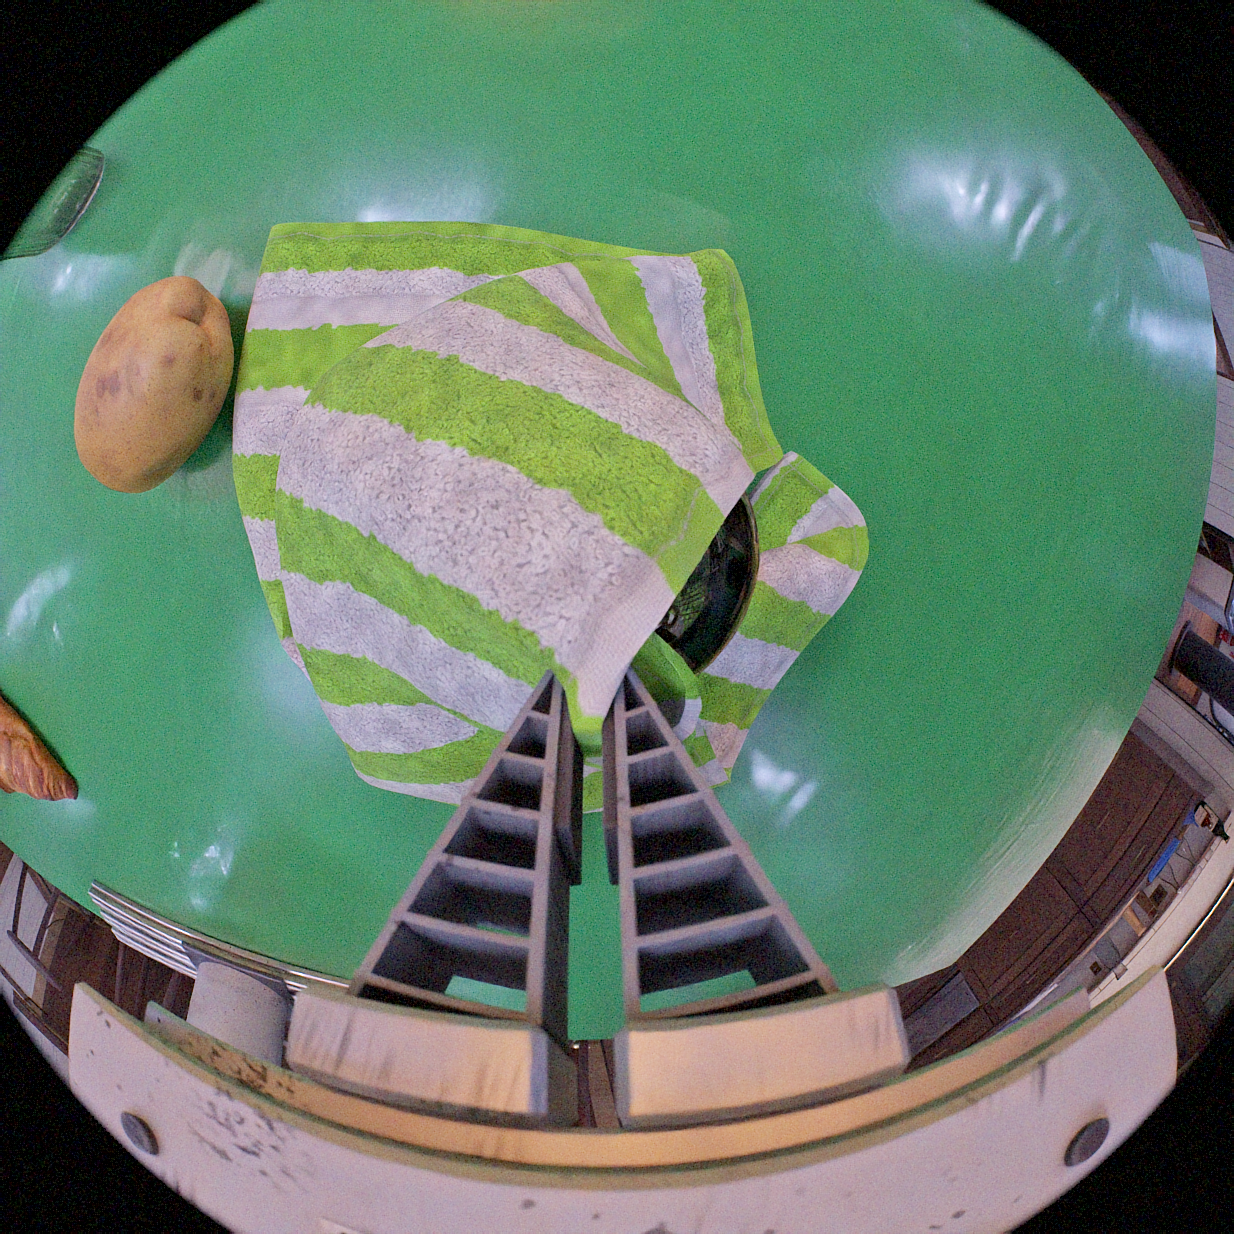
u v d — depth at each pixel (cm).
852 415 22.0
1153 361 23.2
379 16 8.1
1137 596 33.6
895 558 25.7
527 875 5.8
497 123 13.8
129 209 9.4
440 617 10.9
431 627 11.4
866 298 19.7
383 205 14.7
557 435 10.1
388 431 10.1
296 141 11.7
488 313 12.4
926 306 20.1
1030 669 32.4
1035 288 20.0
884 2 8.6
